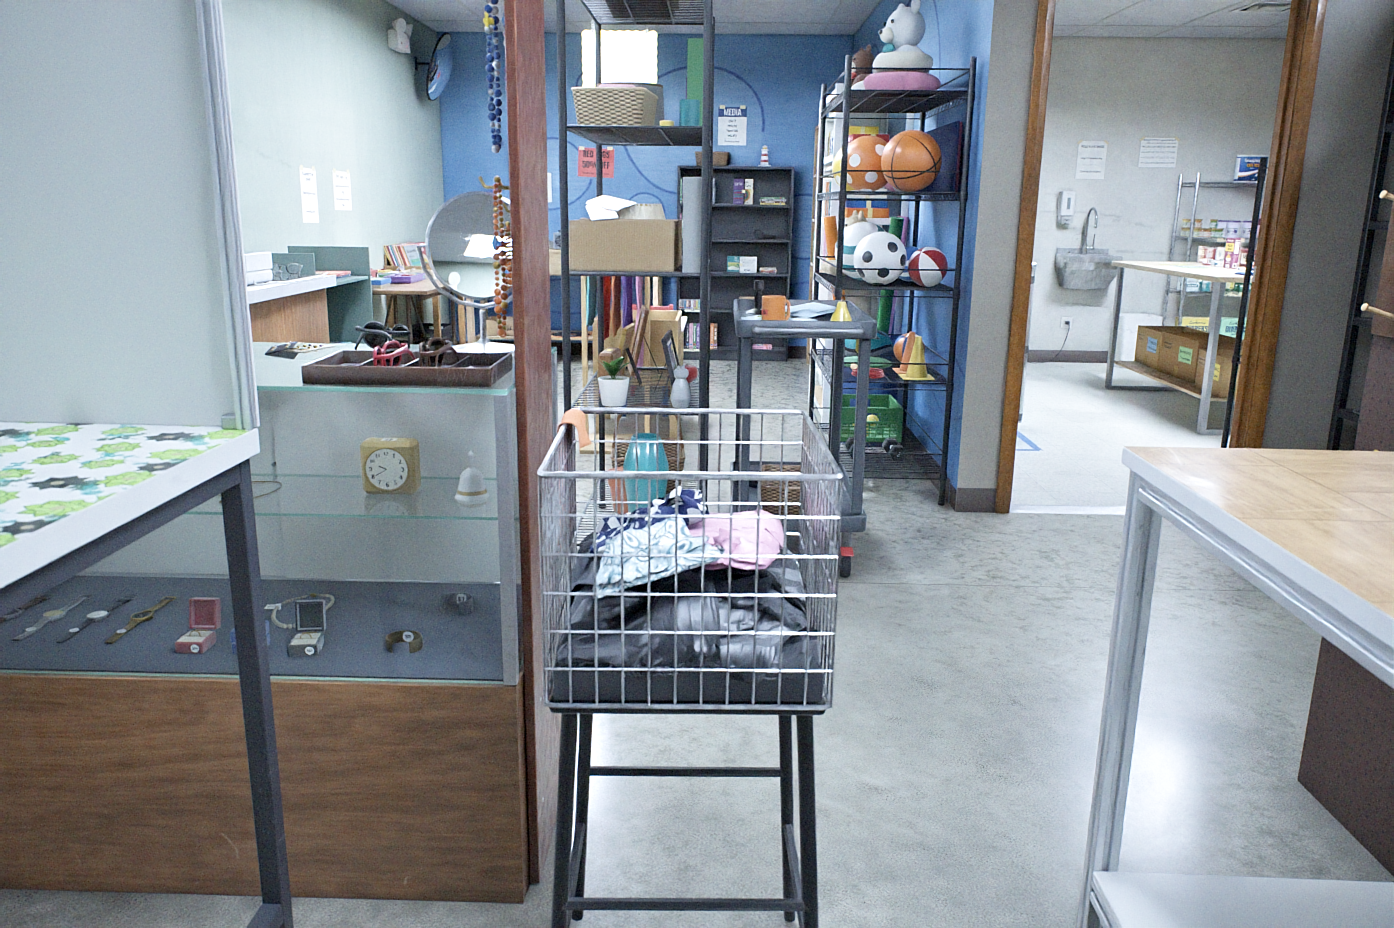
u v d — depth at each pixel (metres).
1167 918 1.470
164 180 1.301
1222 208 8.019
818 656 1.296
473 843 1.810
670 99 7.936
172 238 1.318
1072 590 3.373
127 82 1.274
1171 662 2.847
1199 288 7.970
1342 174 3.875
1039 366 8.112
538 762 1.847
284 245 5.195
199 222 1.312
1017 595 3.324
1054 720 2.517
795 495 3.412
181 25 1.255
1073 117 7.888
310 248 5.084
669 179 8.079
